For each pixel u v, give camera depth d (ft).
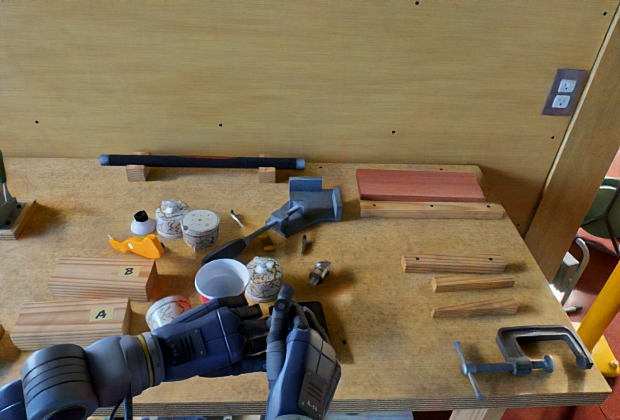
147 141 3.659
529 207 4.275
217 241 3.041
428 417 5.303
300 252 3.002
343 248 3.055
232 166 3.553
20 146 3.620
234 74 3.374
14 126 3.517
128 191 3.401
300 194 3.445
